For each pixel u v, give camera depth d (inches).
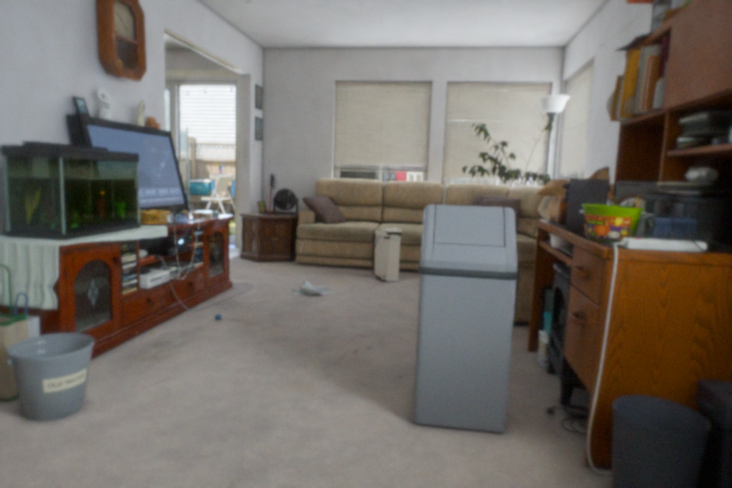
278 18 191.87
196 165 409.79
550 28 192.59
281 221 213.25
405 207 222.49
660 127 102.10
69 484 59.70
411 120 232.92
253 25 202.11
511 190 202.21
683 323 62.91
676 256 62.01
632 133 103.05
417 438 73.04
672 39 79.59
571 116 206.66
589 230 71.79
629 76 93.61
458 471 65.12
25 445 67.68
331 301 150.80
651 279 62.86
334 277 186.52
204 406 80.68
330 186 225.89
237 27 205.67
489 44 218.12
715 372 63.02
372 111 235.09
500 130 227.23
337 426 75.73
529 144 226.04
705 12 69.74
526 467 66.57
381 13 181.84
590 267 69.92
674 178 82.31
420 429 75.69
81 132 116.15
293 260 218.29
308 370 97.01
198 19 175.44
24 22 103.80
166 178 147.54
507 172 215.92
